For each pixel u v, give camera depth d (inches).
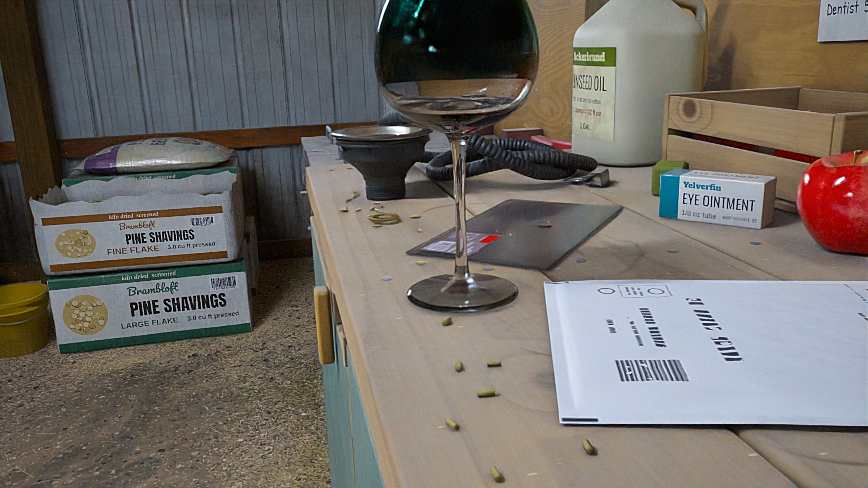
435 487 11.79
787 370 14.66
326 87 147.20
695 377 14.47
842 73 34.56
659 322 17.25
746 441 12.99
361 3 144.52
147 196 105.58
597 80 38.76
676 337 16.42
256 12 141.01
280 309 123.91
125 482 76.10
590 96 39.62
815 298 18.38
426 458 12.61
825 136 25.60
